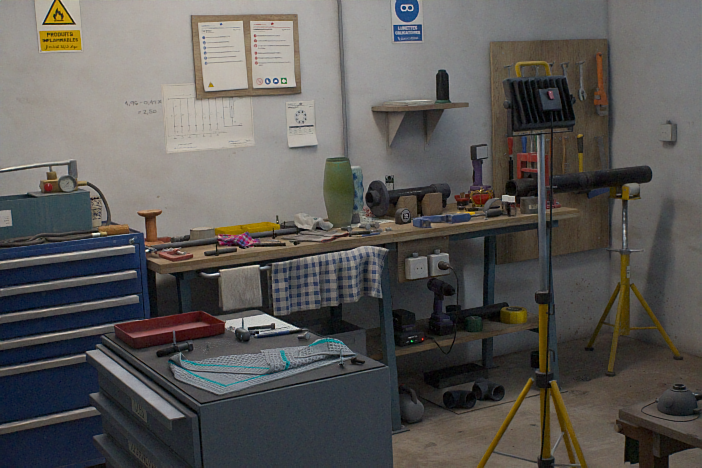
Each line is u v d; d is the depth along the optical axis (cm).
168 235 443.7
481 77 516.8
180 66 438.0
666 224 533.7
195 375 219.4
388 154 494.0
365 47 481.8
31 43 406.6
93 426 374.4
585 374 502.1
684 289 527.9
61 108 415.2
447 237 436.0
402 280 427.1
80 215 388.7
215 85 445.2
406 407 440.2
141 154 433.8
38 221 381.1
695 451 396.7
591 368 511.6
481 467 338.4
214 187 451.8
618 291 520.2
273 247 396.8
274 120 462.6
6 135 405.7
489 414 449.9
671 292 536.0
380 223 448.1
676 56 515.2
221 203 454.3
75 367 368.7
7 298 354.2
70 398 369.0
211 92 445.0
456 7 504.7
